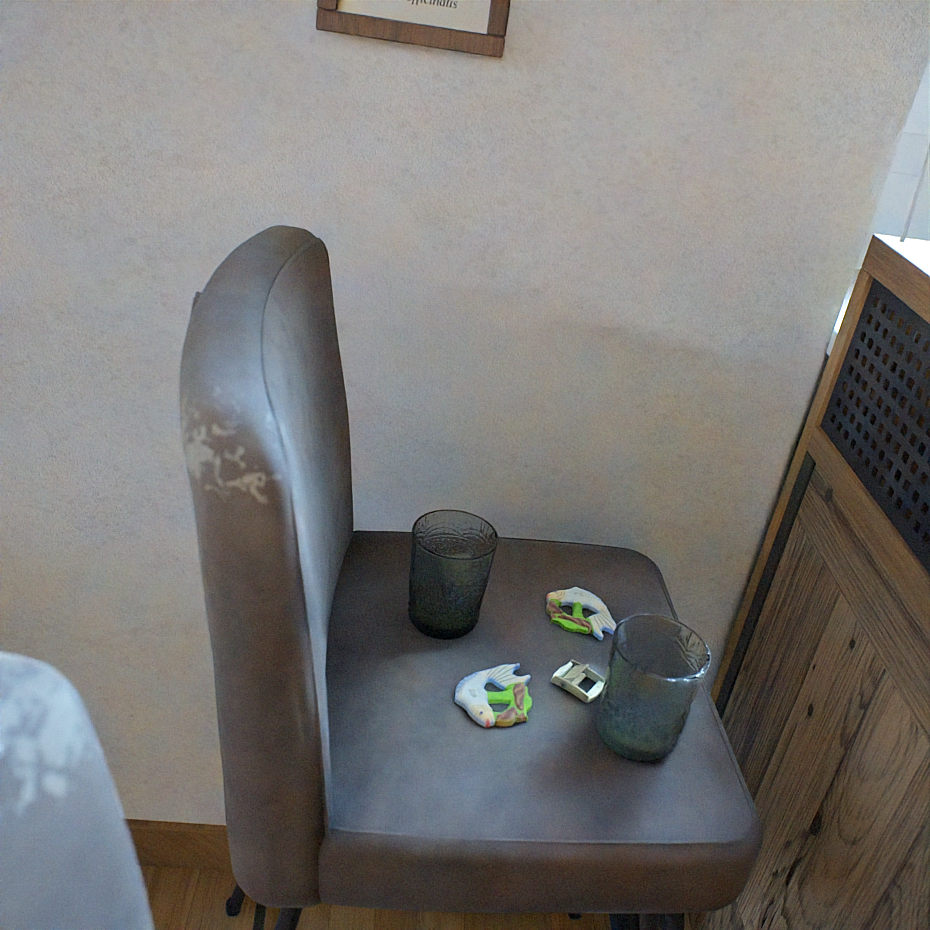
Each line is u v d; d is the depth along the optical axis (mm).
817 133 907
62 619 1173
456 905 719
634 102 887
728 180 927
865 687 858
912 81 886
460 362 1015
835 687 913
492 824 706
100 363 1001
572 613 935
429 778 728
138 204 918
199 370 564
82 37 842
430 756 746
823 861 899
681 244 958
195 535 1116
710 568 1168
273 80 866
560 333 1002
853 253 969
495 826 706
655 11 848
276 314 685
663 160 915
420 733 765
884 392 884
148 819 1362
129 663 1212
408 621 887
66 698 341
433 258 956
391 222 936
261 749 627
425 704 794
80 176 903
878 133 909
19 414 1028
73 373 1006
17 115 873
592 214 939
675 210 940
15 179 902
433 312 985
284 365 667
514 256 958
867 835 828
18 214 919
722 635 1224
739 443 1078
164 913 1334
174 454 1060
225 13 836
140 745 1287
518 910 730
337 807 700
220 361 574
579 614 924
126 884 384
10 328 978
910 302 844
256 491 529
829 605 941
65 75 858
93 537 1113
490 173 915
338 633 866
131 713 1257
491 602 931
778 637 1052
